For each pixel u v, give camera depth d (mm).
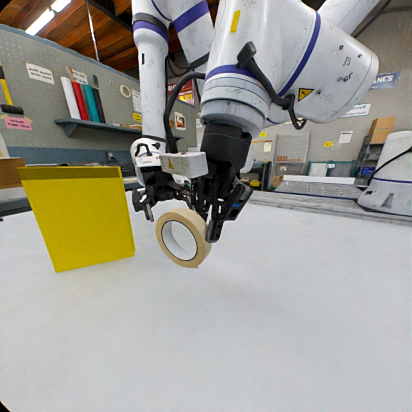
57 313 286
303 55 203
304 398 190
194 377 205
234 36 184
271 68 195
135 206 331
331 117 271
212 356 224
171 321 267
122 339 245
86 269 387
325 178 1892
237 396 190
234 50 184
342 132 4309
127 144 2033
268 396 191
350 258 428
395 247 482
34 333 257
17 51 1237
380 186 649
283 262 405
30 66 1306
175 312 280
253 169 5671
